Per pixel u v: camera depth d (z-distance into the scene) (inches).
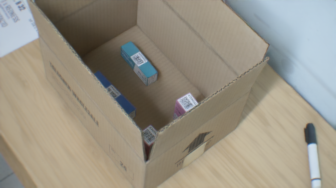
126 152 32.16
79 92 33.73
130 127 27.84
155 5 38.55
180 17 36.65
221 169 36.77
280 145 38.28
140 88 39.56
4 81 38.78
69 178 35.17
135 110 37.33
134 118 38.12
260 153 37.77
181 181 35.97
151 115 38.41
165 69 40.72
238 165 37.07
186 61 39.17
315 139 38.11
